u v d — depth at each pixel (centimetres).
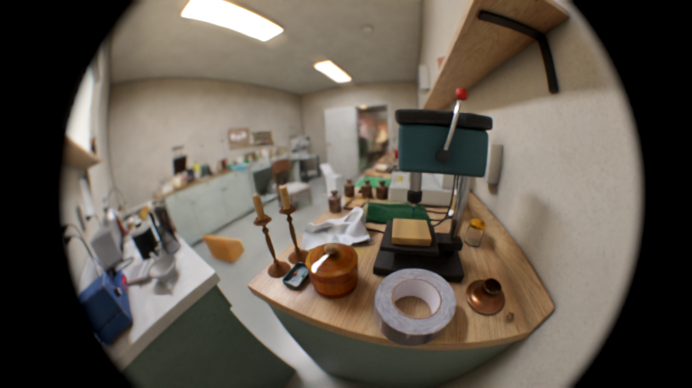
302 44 175.0
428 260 32.4
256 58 182.5
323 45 187.1
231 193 230.1
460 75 40.1
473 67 31.5
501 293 20.8
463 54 26.2
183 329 17.0
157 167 133.2
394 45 188.3
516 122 25.1
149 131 106.9
